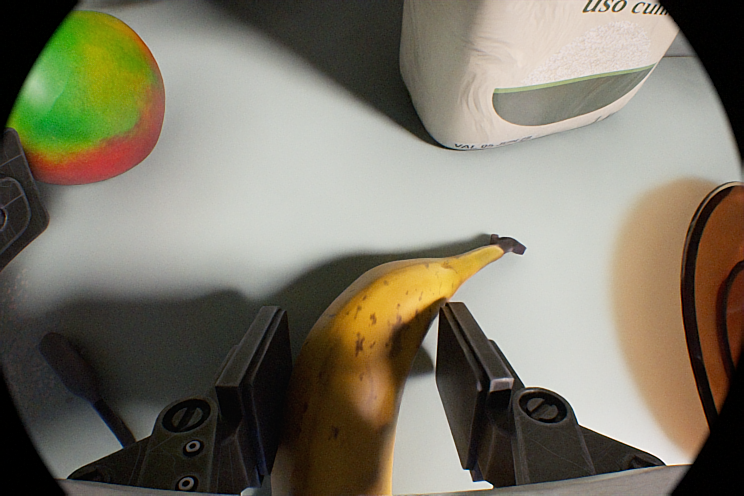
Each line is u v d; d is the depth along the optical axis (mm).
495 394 69
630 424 111
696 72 176
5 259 71
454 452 111
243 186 148
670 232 137
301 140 156
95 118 103
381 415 89
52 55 83
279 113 162
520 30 92
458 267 115
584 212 141
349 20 186
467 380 77
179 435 57
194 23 191
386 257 136
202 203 146
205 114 164
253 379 71
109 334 127
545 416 61
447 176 148
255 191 147
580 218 140
